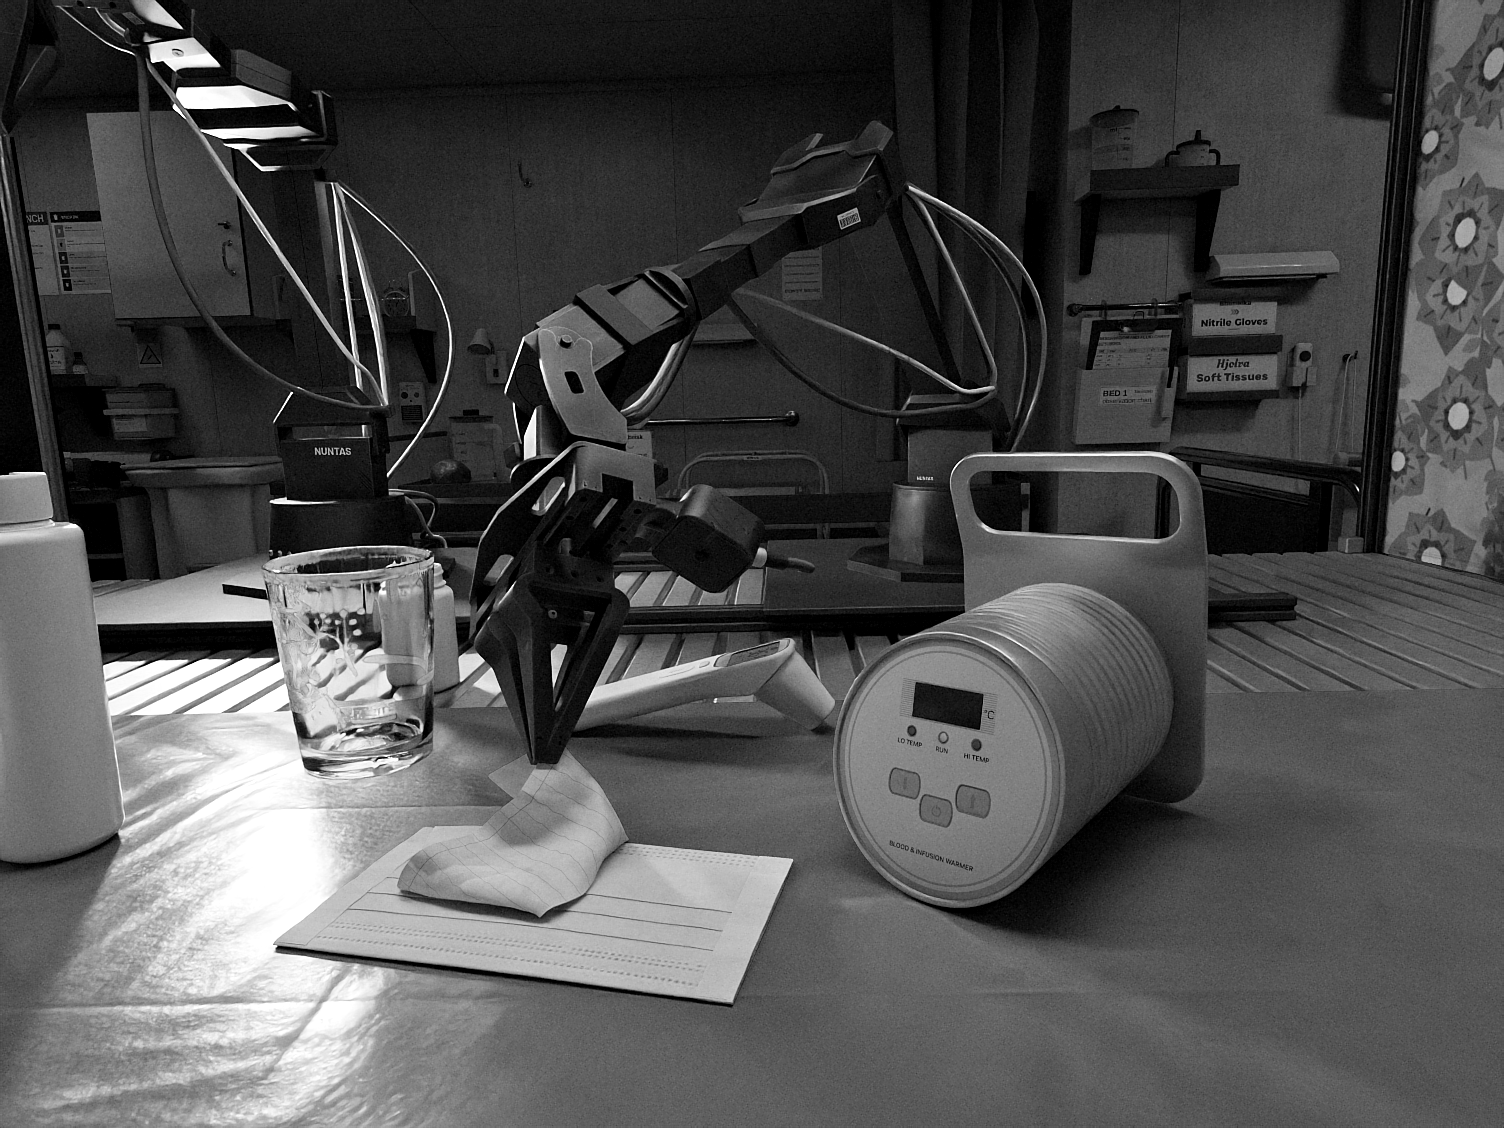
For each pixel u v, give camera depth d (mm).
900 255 777
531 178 3511
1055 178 2626
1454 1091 266
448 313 1035
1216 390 2527
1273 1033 291
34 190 3567
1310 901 364
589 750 541
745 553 494
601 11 2841
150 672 735
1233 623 798
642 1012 308
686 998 315
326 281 902
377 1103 272
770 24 2973
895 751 384
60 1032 308
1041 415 2817
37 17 506
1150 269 2553
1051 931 348
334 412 924
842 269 3536
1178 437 2625
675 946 340
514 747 549
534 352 488
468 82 3432
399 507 951
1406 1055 281
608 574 433
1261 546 2019
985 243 802
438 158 3508
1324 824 427
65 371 3566
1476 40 954
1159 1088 269
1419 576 962
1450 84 989
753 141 3469
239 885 399
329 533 901
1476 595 872
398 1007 315
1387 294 1050
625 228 3532
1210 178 2379
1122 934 345
